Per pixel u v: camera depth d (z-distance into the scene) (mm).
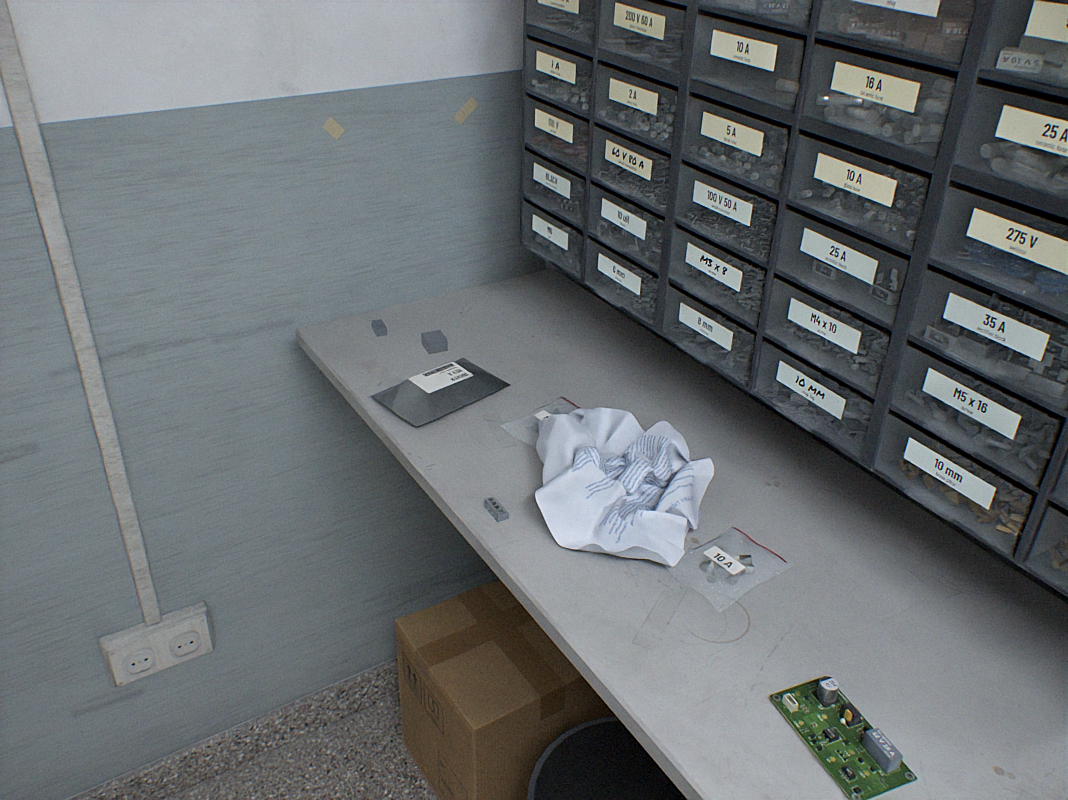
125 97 1173
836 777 738
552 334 1359
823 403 910
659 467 1007
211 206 1290
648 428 1156
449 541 1833
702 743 766
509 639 1630
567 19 1137
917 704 806
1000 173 716
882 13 795
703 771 744
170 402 1389
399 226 1458
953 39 717
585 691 1590
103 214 1221
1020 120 677
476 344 1328
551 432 1022
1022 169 697
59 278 1213
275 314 1414
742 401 1216
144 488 1431
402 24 1317
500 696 1523
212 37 1195
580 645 852
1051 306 699
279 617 1690
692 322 1047
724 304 1010
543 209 1318
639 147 1164
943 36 717
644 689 811
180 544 1510
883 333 926
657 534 971
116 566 1467
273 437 1511
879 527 1006
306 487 1591
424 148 1420
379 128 1368
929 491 852
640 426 1101
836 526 1005
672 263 1060
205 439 1447
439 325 1374
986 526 812
